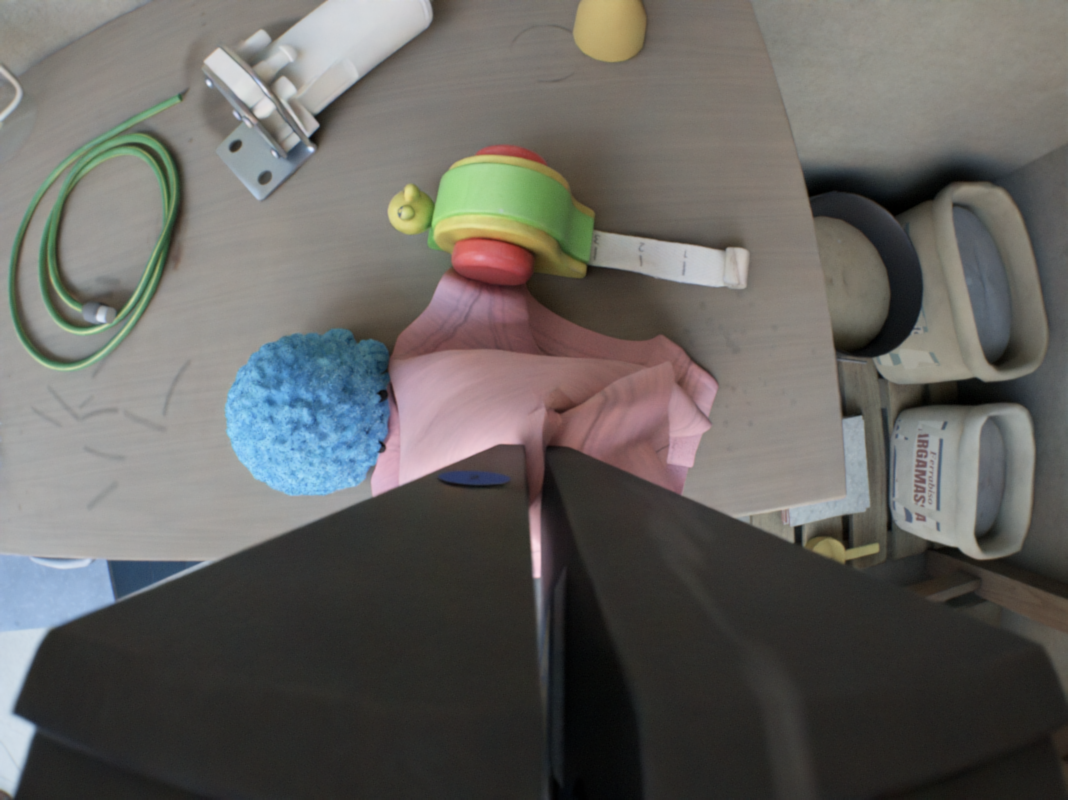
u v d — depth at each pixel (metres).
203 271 0.291
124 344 0.292
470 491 0.061
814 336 0.283
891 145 0.721
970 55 0.436
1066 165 0.615
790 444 0.283
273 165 0.285
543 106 0.287
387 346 0.288
